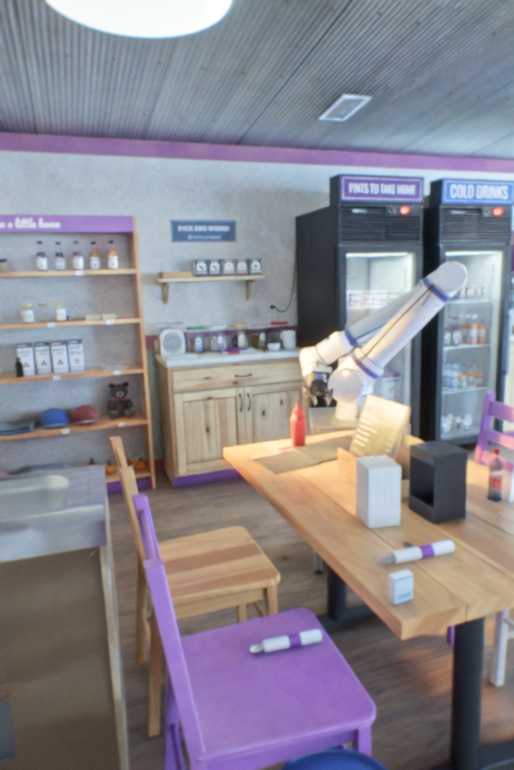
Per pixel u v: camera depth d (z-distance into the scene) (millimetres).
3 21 2265
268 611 1722
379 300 3811
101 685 1246
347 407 2508
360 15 2407
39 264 3340
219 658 1338
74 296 3669
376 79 3034
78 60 2618
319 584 2467
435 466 1365
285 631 1433
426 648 2012
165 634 998
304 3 2294
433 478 1506
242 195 3980
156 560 992
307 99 3233
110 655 1231
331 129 3717
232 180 3937
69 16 2144
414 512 1472
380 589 1109
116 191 3680
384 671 1901
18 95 2917
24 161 3464
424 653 1985
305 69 2859
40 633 1185
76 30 2373
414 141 4067
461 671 1386
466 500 1539
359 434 1729
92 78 2791
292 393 3831
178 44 2533
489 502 1520
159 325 3926
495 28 2597
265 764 1119
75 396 3776
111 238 3690
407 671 1897
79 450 3845
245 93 3087
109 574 1198
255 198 4017
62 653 1207
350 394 2296
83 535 1166
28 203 3510
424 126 3789
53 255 3583
